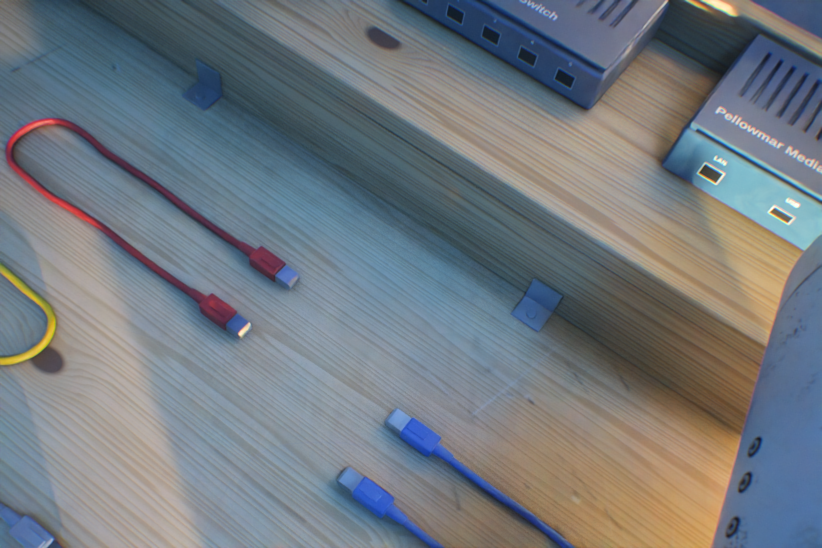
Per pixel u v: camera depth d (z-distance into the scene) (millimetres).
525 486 474
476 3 485
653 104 505
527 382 506
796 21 532
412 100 484
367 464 470
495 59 508
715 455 496
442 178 497
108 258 515
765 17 486
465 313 524
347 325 511
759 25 483
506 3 480
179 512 445
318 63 490
